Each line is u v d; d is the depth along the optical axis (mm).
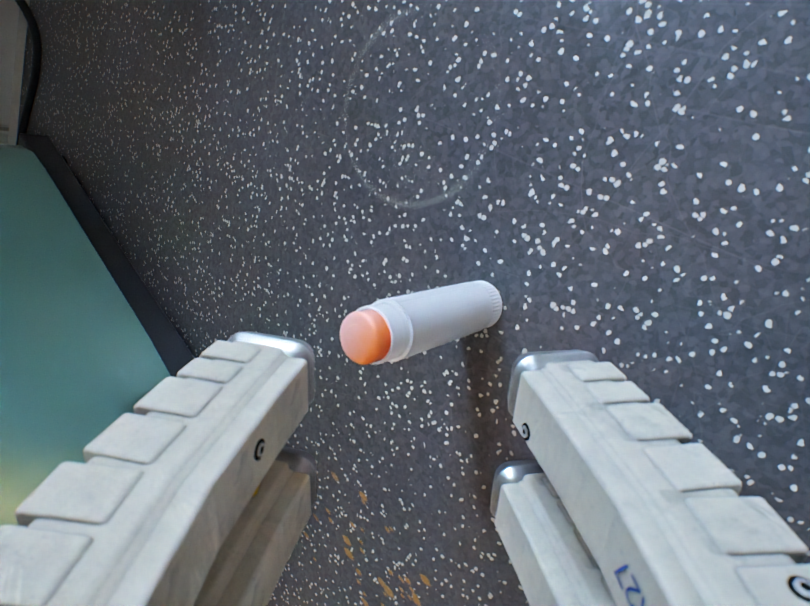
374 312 118
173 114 265
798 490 117
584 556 95
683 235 126
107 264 292
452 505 182
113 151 314
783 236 113
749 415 121
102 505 62
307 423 227
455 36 158
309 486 113
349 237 197
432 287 175
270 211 224
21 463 192
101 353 240
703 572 59
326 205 202
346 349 120
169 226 281
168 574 57
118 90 300
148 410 81
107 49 303
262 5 211
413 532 196
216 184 248
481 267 162
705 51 117
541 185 147
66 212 304
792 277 113
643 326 134
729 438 125
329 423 218
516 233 154
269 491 106
